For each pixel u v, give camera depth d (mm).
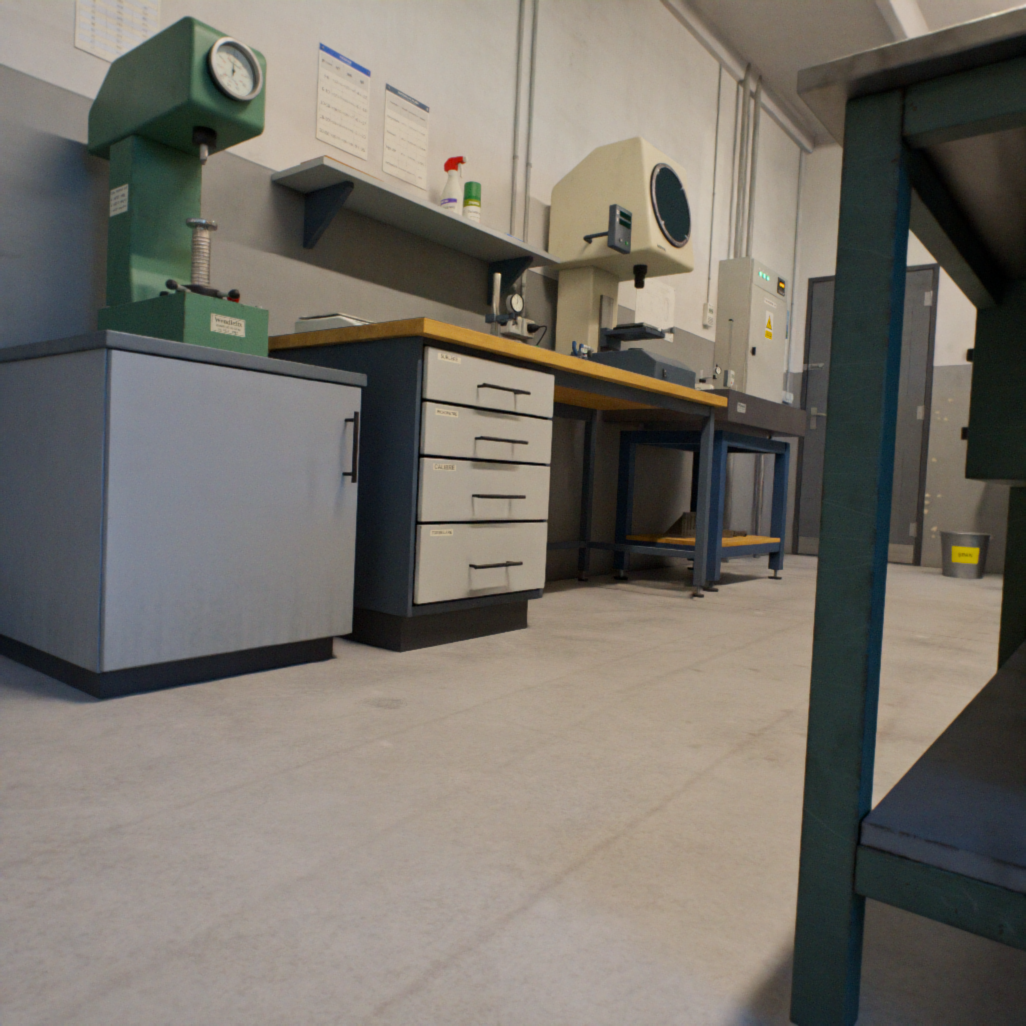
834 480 647
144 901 832
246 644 1716
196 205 1907
